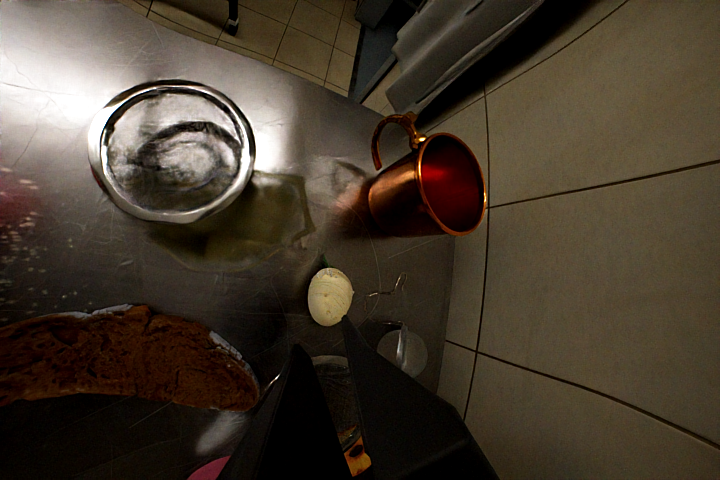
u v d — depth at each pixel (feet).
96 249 0.428
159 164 0.496
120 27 0.451
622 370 0.457
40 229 0.381
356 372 0.216
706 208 0.405
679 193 0.430
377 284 0.795
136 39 0.465
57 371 0.361
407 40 1.457
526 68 0.821
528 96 0.815
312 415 0.273
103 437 0.410
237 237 0.590
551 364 0.619
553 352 0.623
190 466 0.485
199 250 0.544
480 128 1.050
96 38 0.431
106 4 0.443
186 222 0.449
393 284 0.828
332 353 0.705
